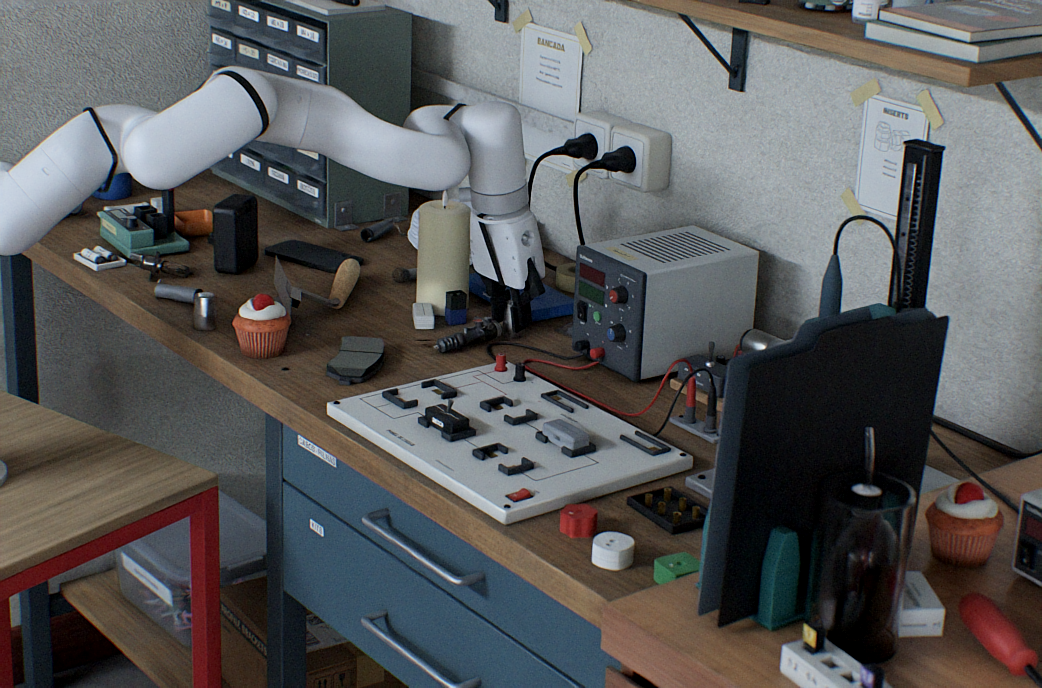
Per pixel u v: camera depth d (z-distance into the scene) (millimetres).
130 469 2401
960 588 1798
